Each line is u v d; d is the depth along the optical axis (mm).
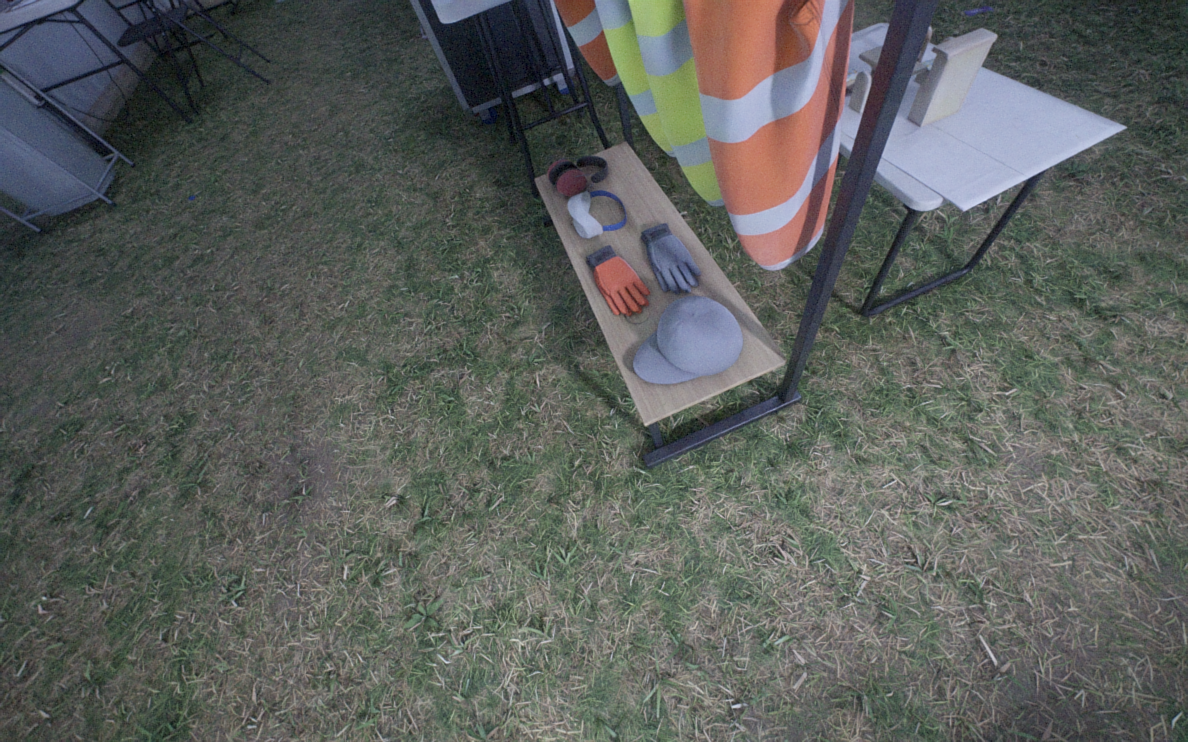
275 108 2758
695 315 924
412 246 1740
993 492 921
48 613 1175
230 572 1142
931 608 838
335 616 1033
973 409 1018
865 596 867
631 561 979
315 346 1537
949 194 815
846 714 780
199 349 1643
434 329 1461
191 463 1359
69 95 2971
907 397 1061
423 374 1363
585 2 997
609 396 1201
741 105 469
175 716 981
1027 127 870
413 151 2145
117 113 3256
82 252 2193
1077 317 1089
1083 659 762
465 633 953
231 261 1919
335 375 1445
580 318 1383
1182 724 702
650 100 829
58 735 1004
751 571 926
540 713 862
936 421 1019
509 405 1258
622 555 989
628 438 1137
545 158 1875
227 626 1068
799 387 1121
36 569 1256
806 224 654
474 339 1417
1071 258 1164
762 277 1337
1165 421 933
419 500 1152
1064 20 1722
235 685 993
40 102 2530
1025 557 853
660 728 817
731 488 1023
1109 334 1052
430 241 1736
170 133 2811
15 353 1850
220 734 946
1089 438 942
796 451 1030
